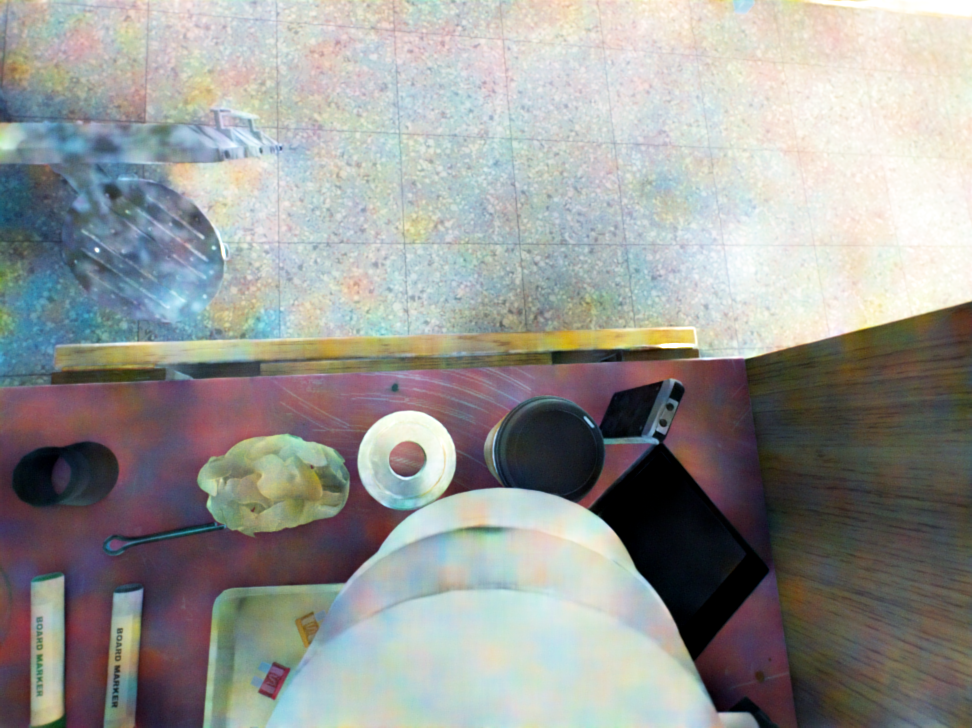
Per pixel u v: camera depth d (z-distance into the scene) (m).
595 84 1.461
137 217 1.050
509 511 0.130
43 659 0.305
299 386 0.371
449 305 1.282
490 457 0.316
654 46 1.519
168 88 1.240
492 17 1.435
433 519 0.133
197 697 0.330
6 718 0.310
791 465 0.396
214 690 0.313
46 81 1.192
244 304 1.193
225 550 0.346
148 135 0.635
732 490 0.419
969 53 1.752
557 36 1.463
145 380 0.372
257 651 0.337
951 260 1.595
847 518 0.349
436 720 0.054
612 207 1.409
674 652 0.079
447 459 0.360
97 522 0.335
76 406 0.343
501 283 1.316
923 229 1.594
